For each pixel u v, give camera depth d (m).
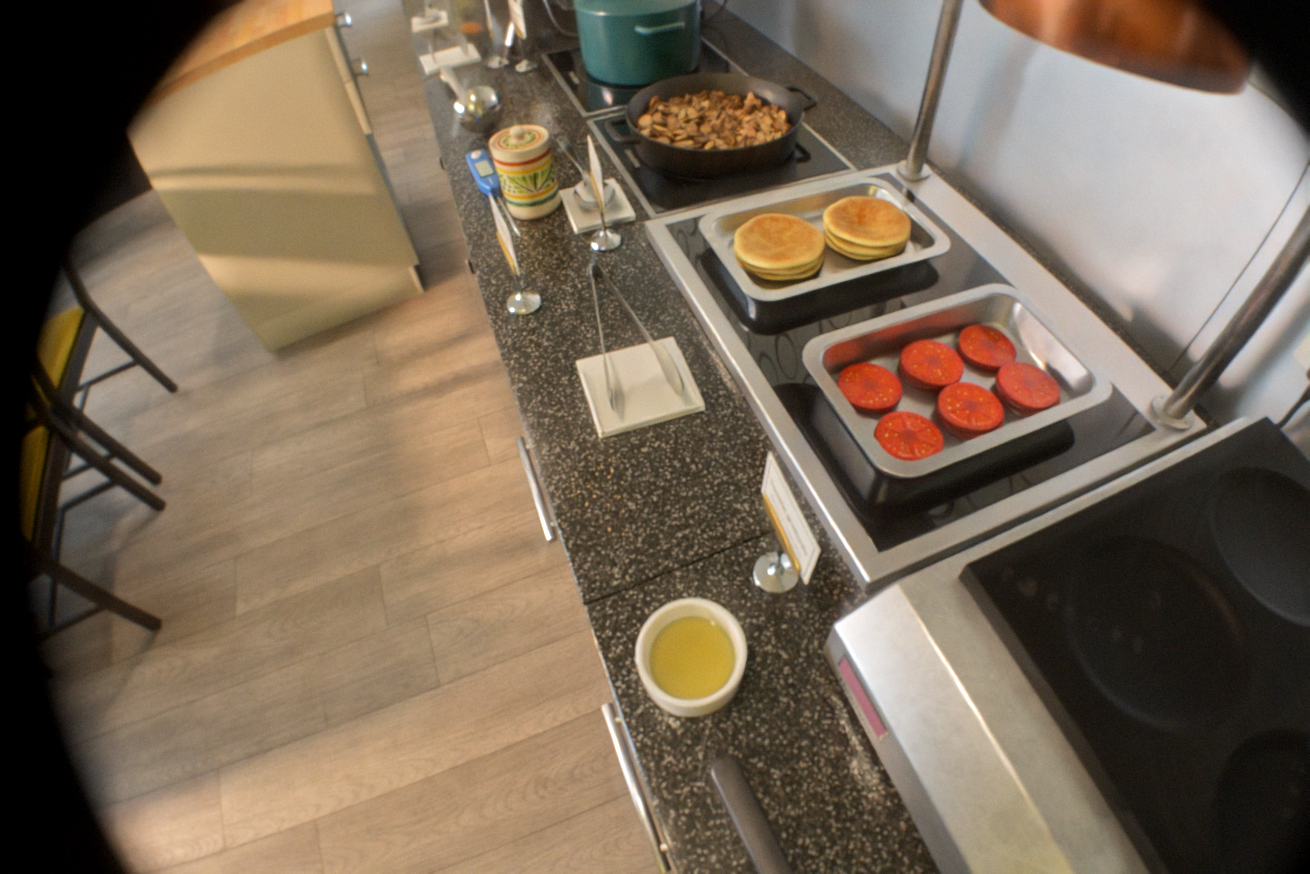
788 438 0.562
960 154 0.816
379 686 1.349
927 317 0.597
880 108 0.932
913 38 0.804
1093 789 0.323
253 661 1.373
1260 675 0.336
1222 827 0.296
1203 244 0.549
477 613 1.448
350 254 1.857
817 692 0.458
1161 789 0.304
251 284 1.754
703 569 0.514
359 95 1.557
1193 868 0.281
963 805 0.342
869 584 0.488
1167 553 0.386
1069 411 0.524
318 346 1.960
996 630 0.373
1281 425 0.507
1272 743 0.317
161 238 2.405
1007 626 0.360
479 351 1.929
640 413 0.603
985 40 0.694
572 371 0.639
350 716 1.310
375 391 1.841
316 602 1.460
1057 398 0.560
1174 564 0.384
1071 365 0.569
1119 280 0.659
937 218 0.751
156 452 1.725
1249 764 0.314
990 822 0.331
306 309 1.914
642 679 0.430
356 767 1.250
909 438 0.543
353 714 1.312
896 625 0.388
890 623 0.391
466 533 1.567
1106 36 0.259
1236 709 0.326
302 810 1.197
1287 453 0.429
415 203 2.420
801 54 1.070
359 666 1.373
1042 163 0.696
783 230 0.691
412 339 1.965
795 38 1.066
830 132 0.921
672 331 0.672
